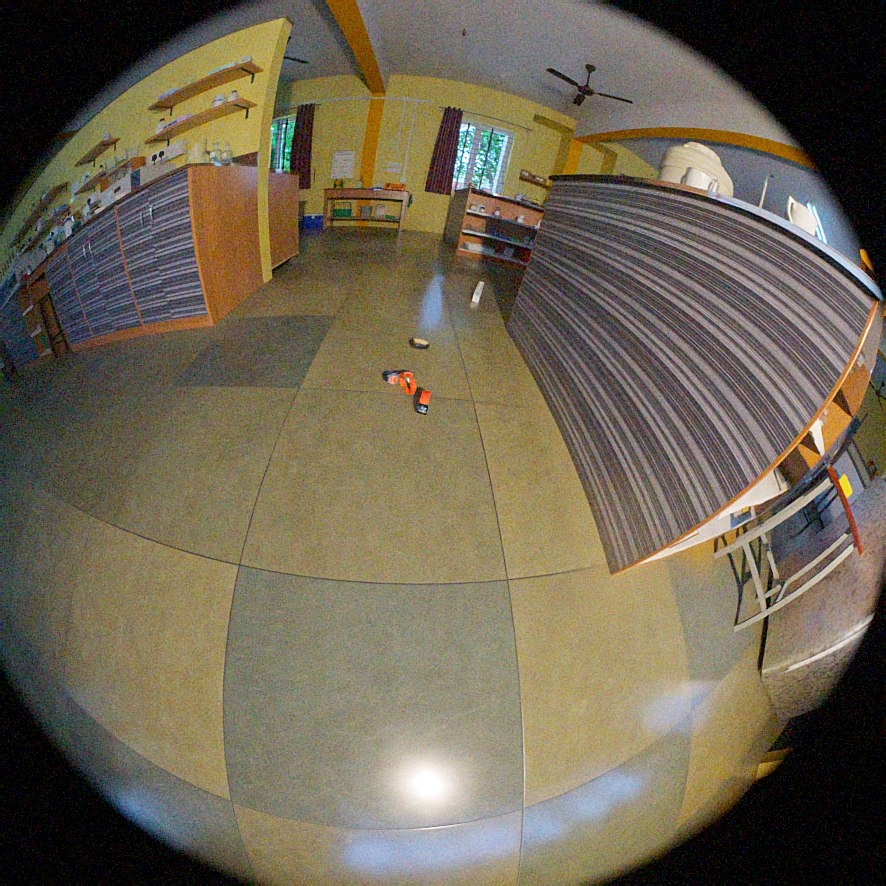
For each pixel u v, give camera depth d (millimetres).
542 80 1175
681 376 412
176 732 167
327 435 751
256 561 493
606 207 529
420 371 1012
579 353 796
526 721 335
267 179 1042
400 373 907
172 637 319
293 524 568
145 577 376
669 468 446
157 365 858
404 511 637
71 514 357
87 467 474
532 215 2644
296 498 611
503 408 943
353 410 829
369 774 237
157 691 216
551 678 402
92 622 224
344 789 201
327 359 990
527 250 2810
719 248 229
